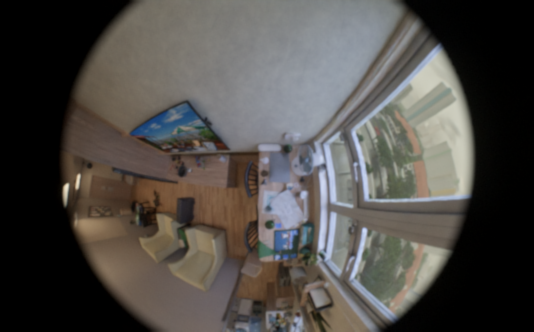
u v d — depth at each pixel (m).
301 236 0.724
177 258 0.697
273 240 0.749
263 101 0.485
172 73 0.196
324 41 0.139
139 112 0.273
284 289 0.704
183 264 0.589
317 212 0.776
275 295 0.689
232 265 1.076
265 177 0.953
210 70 0.263
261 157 1.017
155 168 1.145
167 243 0.818
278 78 0.342
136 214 0.813
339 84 0.308
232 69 0.283
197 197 1.833
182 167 1.479
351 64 0.184
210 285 0.446
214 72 0.278
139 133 0.418
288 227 0.790
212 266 0.774
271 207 0.857
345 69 0.220
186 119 0.467
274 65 0.279
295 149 1.045
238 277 0.783
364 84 0.231
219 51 0.191
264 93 0.431
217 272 0.759
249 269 1.023
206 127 0.590
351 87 0.297
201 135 0.688
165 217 1.212
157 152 1.206
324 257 0.441
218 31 0.112
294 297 0.488
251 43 0.182
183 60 0.168
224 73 0.295
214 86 0.352
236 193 1.896
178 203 1.325
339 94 0.367
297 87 0.383
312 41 0.154
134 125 0.347
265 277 1.190
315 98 0.434
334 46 0.144
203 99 0.415
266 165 0.991
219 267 0.878
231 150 1.223
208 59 0.210
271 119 0.646
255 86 0.386
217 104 0.474
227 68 0.274
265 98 0.464
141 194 1.641
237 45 0.183
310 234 0.694
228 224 1.675
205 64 0.227
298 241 0.732
